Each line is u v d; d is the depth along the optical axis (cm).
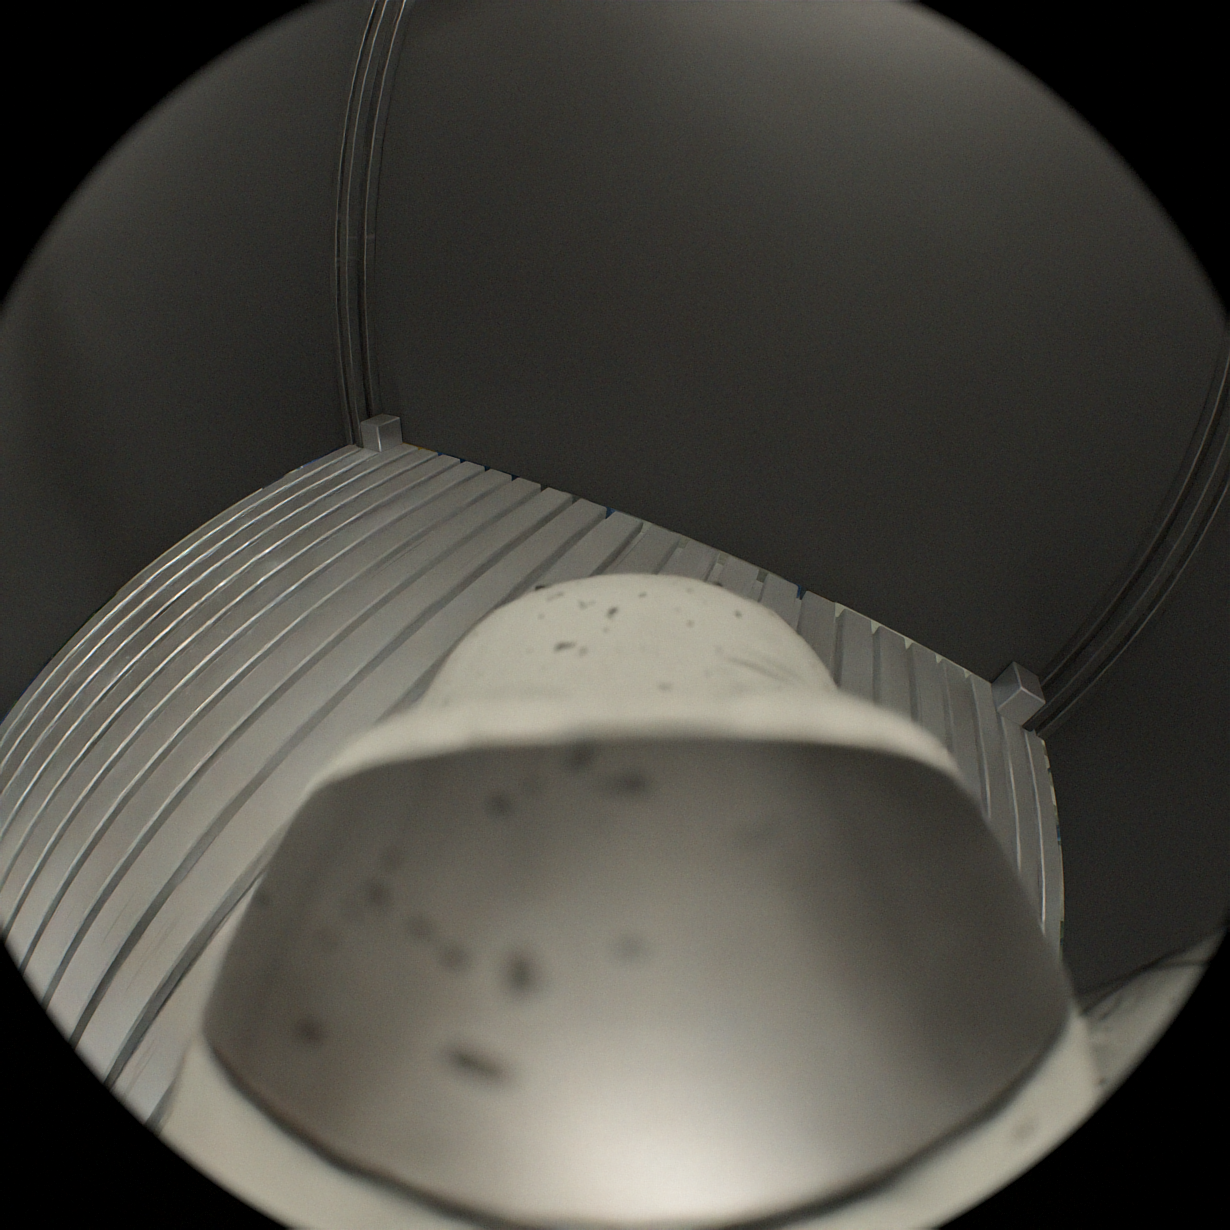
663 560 33.3
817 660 6.1
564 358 30.4
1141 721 12.3
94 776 10.6
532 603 6.4
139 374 15.4
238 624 22.1
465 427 39.4
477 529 33.5
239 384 26.5
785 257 18.6
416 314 32.6
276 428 33.6
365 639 23.4
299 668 21.1
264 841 13.5
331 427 40.6
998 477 19.7
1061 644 22.1
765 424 26.9
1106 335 8.5
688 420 29.5
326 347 33.9
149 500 22.1
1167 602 11.2
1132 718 13.4
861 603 31.5
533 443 37.2
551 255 24.6
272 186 14.8
